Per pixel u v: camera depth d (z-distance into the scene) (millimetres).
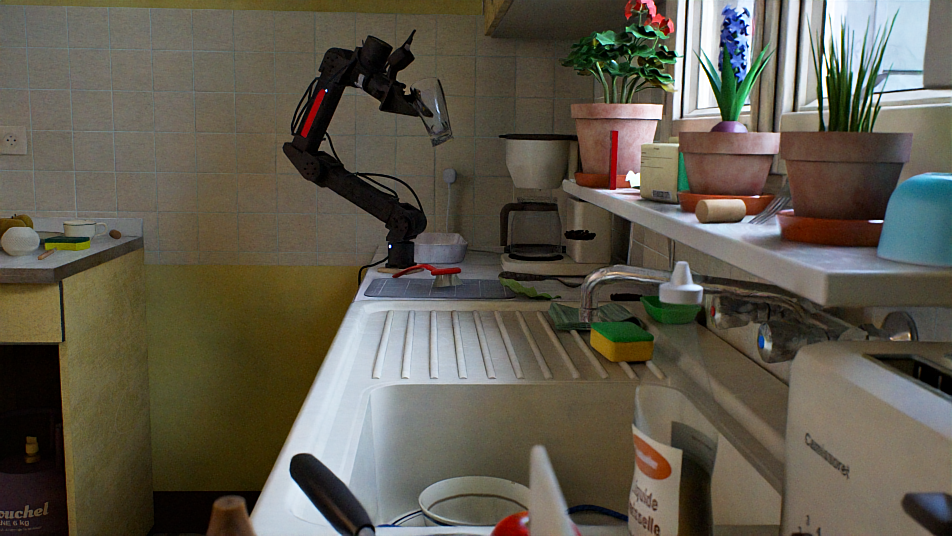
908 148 715
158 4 2426
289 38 2456
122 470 2356
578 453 1172
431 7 2461
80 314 2064
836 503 529
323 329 2578
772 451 921
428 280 1937
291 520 709
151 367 2571
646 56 1413
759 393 1082
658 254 1792
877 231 710
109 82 2450
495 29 2297
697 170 1006
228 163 2497
